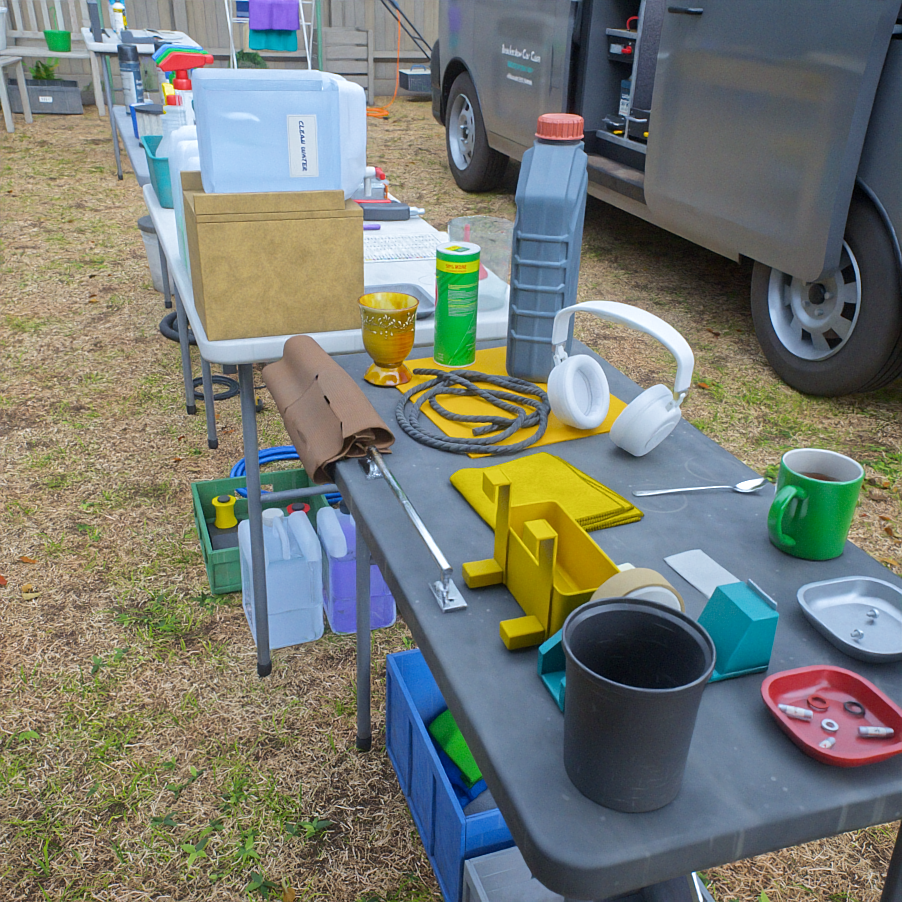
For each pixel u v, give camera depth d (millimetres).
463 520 1100
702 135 3530
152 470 2748
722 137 3424
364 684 1736
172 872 1578
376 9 9591
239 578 2216
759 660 872
